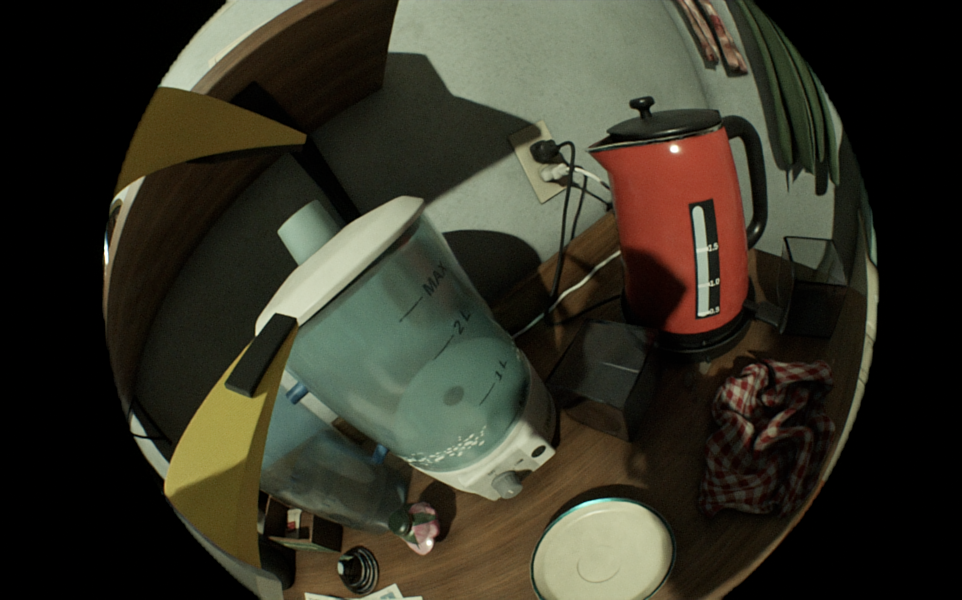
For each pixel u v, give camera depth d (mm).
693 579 71
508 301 399
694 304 203
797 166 361
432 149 325
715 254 175
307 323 123
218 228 233
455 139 332
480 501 229
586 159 420
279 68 101
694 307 205
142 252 89
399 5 227
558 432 258
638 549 123
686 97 483
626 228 228
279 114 152
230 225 241
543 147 345
